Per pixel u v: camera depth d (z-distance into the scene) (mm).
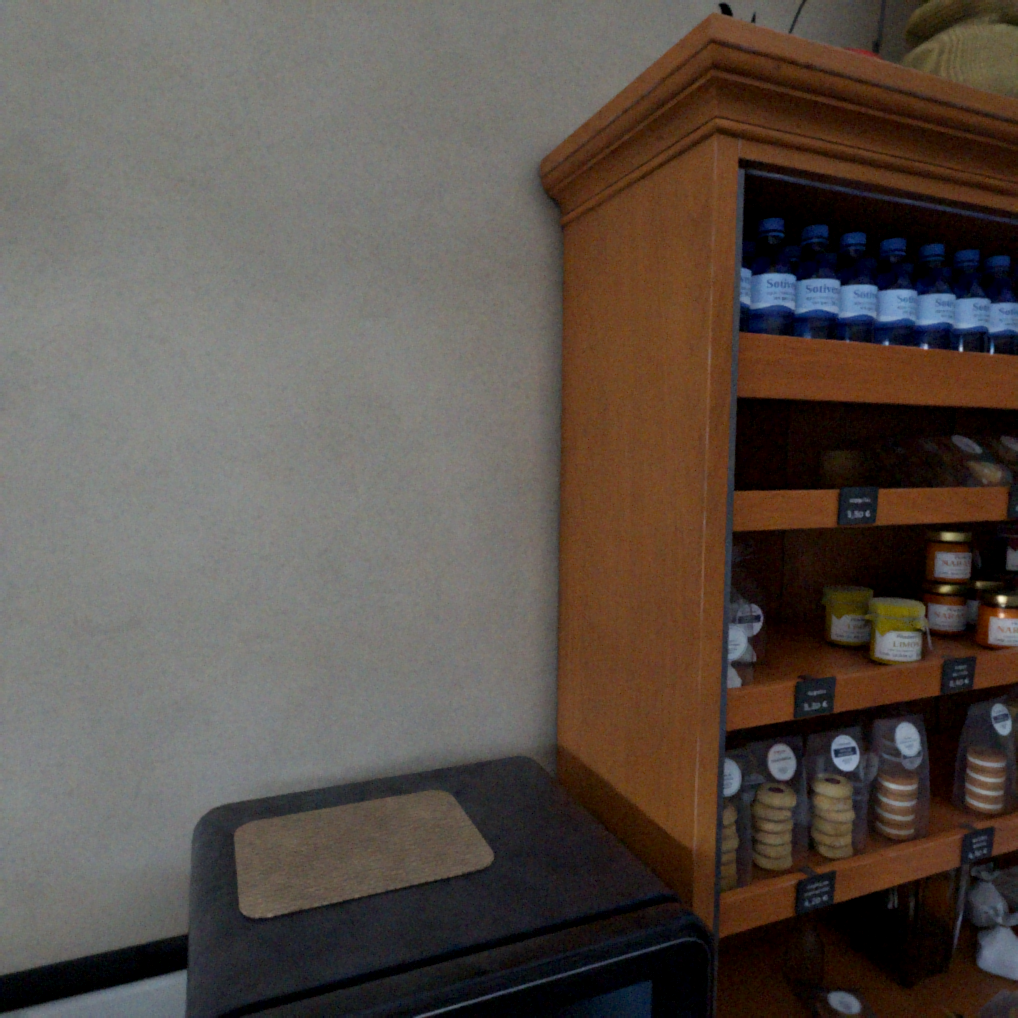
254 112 903
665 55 758
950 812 1113
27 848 874
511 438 1068
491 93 1015
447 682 1061
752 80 729
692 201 786
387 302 984
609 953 646
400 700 1036
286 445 949
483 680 1082
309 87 925
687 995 683
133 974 923
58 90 825
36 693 865
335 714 1002
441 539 1040
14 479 839
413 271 994
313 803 898
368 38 947
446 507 1039
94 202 847
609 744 980
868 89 773
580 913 688
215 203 895
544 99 1045
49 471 851
